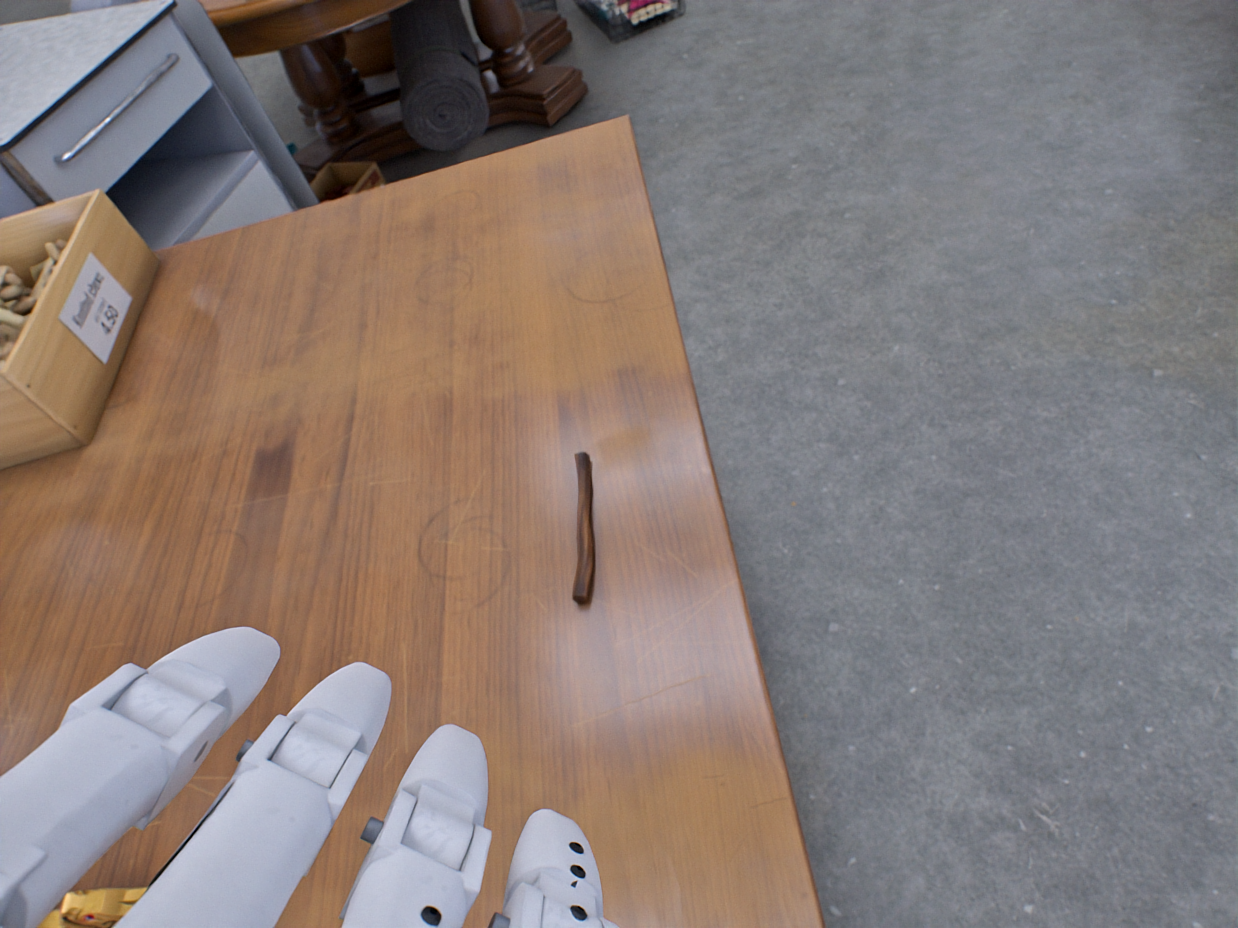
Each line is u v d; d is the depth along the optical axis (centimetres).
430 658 65.9
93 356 99.2
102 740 9.5
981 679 124.0
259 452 86.8
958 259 180.7
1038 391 153.9
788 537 147.3
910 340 169.5
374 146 267.8
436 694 63.7
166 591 77.5
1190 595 124.4
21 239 112.4
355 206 114.8
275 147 171.1
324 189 254.3
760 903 49.5
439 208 109.0
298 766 11.1
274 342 98.9
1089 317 161.9
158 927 7.6
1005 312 168.0
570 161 108.4
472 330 91.0
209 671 11.8
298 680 67.6
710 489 69.5
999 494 142.6
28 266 115.5
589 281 91.4
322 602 72.1
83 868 8.6
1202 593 124.2
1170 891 103.0
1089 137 195.4
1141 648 121.4
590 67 281.6
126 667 10.9
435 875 10.1
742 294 190.8
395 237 107.2
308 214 116.6
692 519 68.1
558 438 77.6
